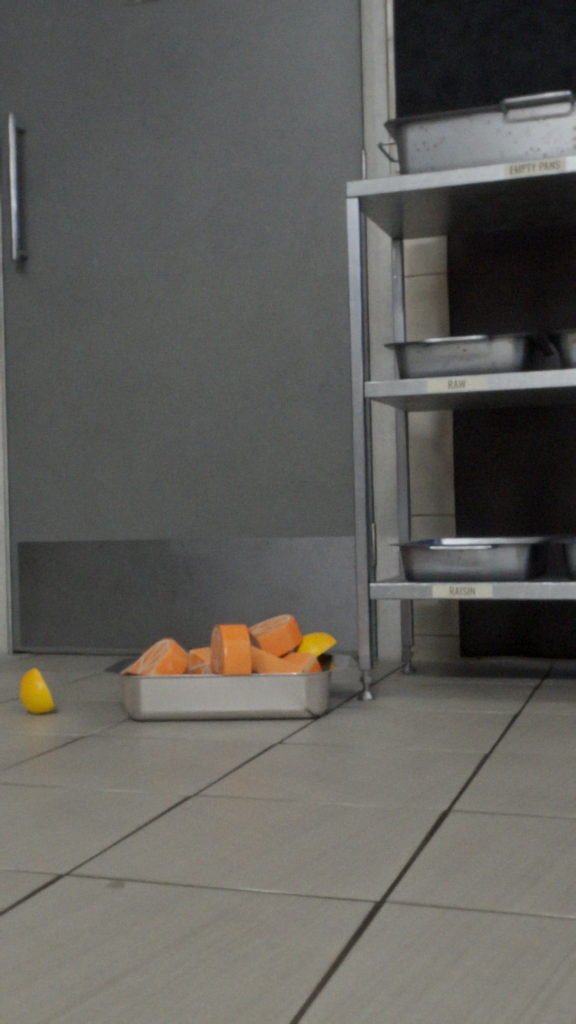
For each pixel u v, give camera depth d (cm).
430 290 244.0
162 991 79.9
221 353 259.4
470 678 219.6
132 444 266.6
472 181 191.6
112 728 178.0
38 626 274.7
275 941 88.6
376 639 248.9
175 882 103.5
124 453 267.3
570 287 233.7
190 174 261.5
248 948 87.4
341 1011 75.9
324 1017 75.1
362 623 198.1
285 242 254.4
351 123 249.4
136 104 265.6
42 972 83.7
